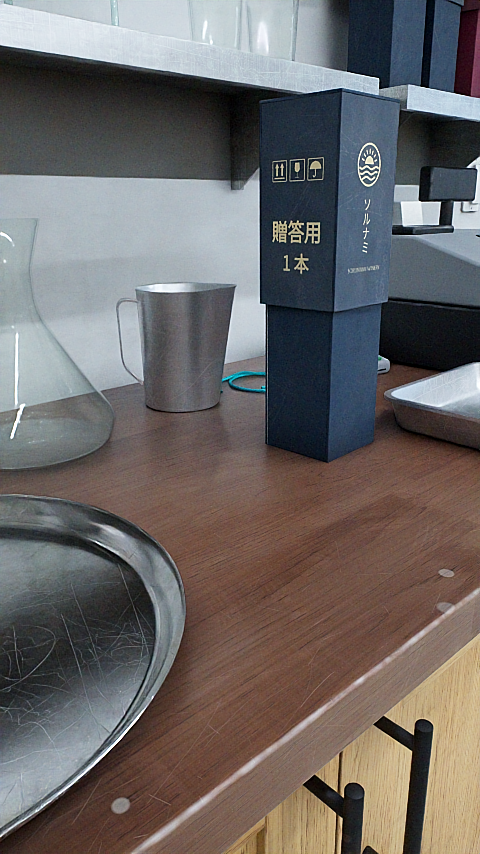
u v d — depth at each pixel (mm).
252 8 1007
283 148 597
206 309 798
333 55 1146
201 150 1004
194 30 947
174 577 419
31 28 582
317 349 632
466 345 968
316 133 569
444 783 613
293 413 674
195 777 295
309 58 1110
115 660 371
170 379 814
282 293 640
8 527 530
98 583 449
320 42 1118
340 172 564
